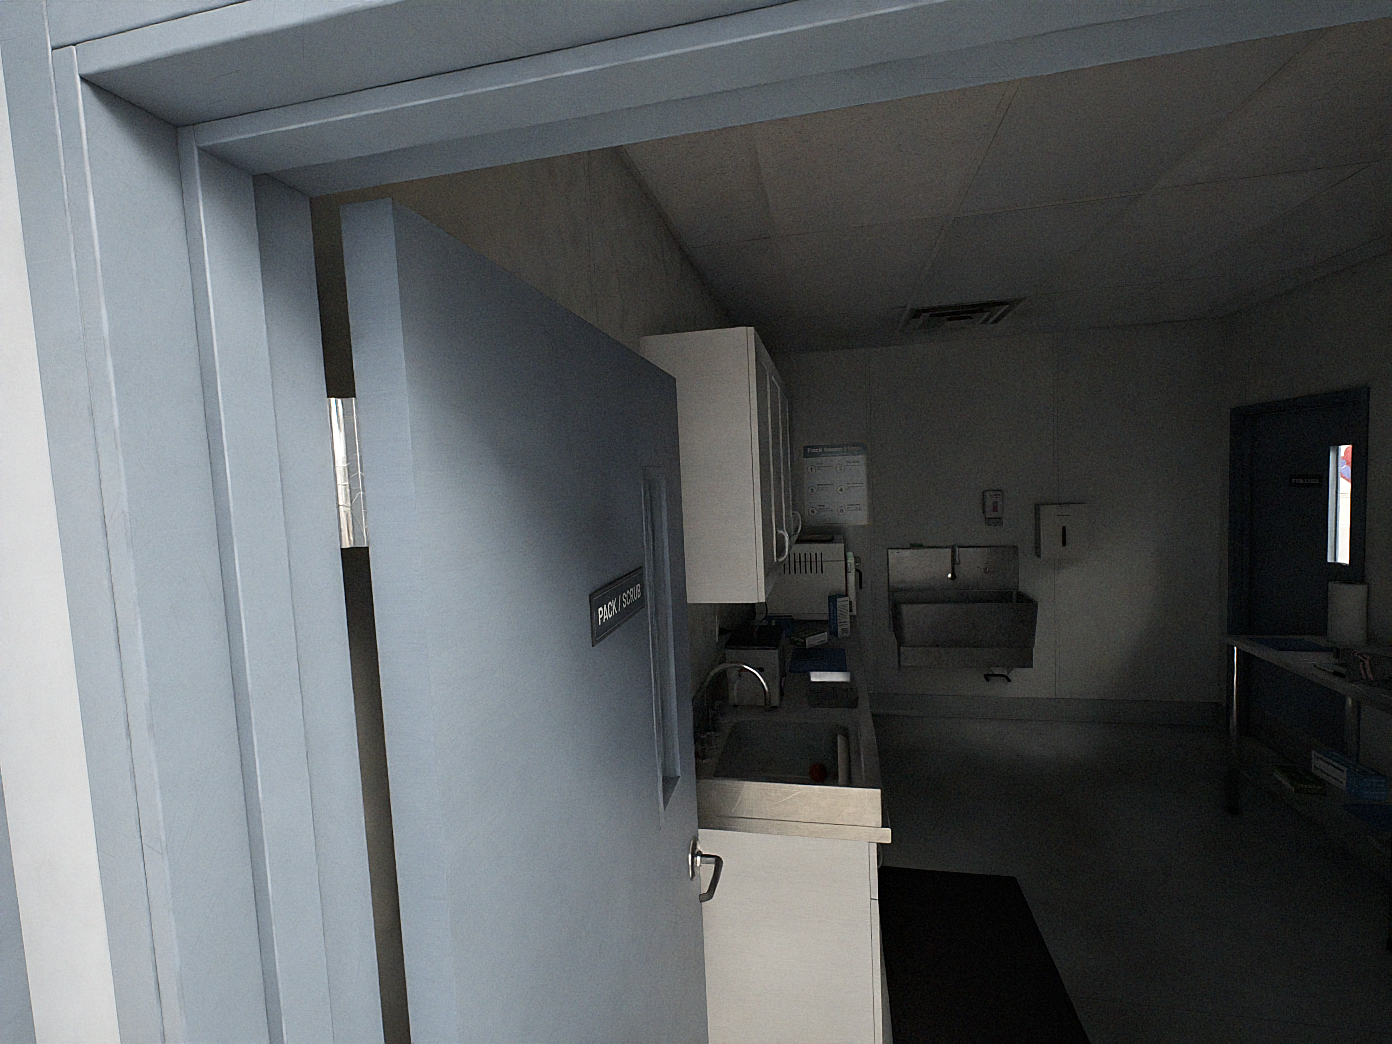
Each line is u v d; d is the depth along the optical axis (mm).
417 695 479
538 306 684
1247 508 3810
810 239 2267
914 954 2271
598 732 819
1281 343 3403
